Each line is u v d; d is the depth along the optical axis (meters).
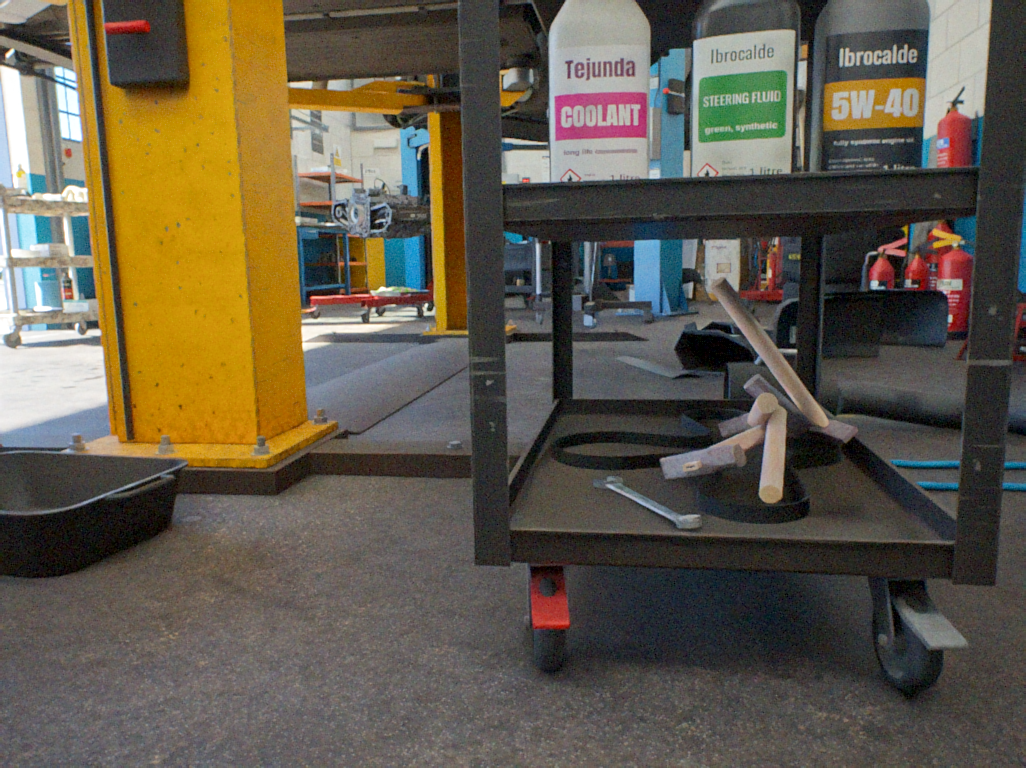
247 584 1.103
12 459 1.466
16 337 4.574
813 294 1.449
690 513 0.942
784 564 0.764
